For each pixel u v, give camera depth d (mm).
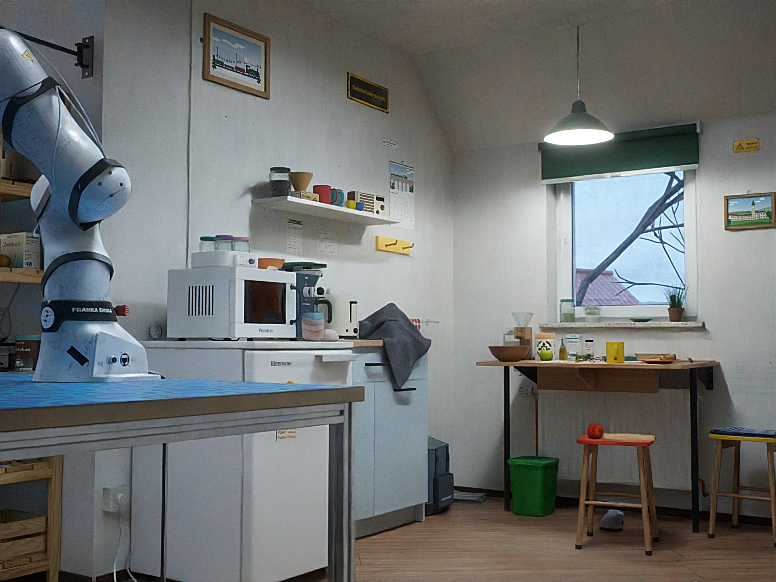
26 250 3311
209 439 3109
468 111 5111
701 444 4495
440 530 4177
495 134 5145
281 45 4101
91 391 1291
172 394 1224
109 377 1572
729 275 4460
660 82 4520
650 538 3707
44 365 1574
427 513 4501
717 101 4467
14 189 3165
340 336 3881
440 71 5003
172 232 3530
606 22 4419
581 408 4722
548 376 4582
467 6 4272
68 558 3255
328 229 4348
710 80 4407
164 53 3523
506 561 3588
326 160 4350
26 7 3553
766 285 4364
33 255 3334
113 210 1570
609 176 4794
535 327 5014
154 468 3250
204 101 3693
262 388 1391
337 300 3893
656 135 4646
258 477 3014
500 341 5127
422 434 4343
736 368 4421
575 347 4805
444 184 5266
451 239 5314
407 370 4192
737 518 4242
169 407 1135
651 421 4518
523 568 3477
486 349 5174
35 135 1551
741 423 4396
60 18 3432
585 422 4712
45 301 1592
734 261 4450
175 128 3559
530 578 3330
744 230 4432
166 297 3496
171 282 3314
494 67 4847
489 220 5203
